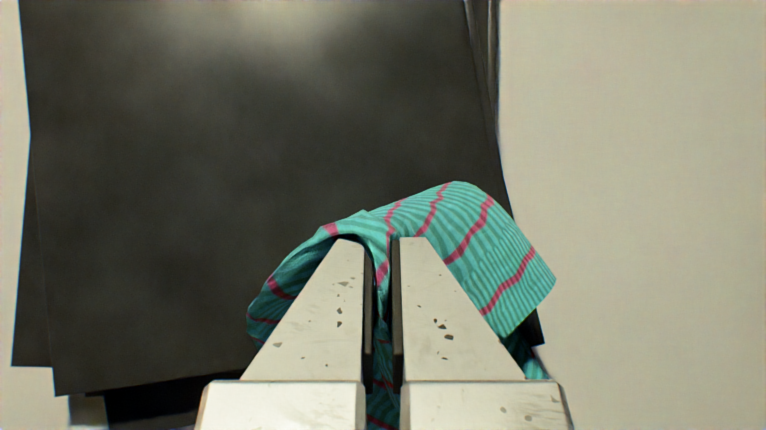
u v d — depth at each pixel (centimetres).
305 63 21.6
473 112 21.4
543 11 26.5
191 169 21.3
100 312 20.8
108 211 21.1
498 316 17.4
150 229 21.0
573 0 26.5
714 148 25.8
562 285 25.3
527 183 25.7
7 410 24.9
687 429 24.6
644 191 25.6
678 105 26.0
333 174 21.2
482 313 17.1
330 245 14.0
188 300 20.8
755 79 26.1
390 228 13.8
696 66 26.2
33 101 21.6
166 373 20.5
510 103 26.1
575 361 24.9
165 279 20.9
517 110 26.0
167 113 21.5
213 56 21.7
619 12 26.5
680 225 25.5
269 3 21.9
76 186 21.2
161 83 21.6
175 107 21.5
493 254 17.3
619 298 25.2
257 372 11.0
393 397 16.4
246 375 10.9
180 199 21.1
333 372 10.9
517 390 10.2
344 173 21.2
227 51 21.7
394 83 21.5
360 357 11.2
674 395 24.8
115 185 21.2
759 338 25.0
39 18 21.9
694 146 25.8
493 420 9.8
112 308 20.8
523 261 18.0
